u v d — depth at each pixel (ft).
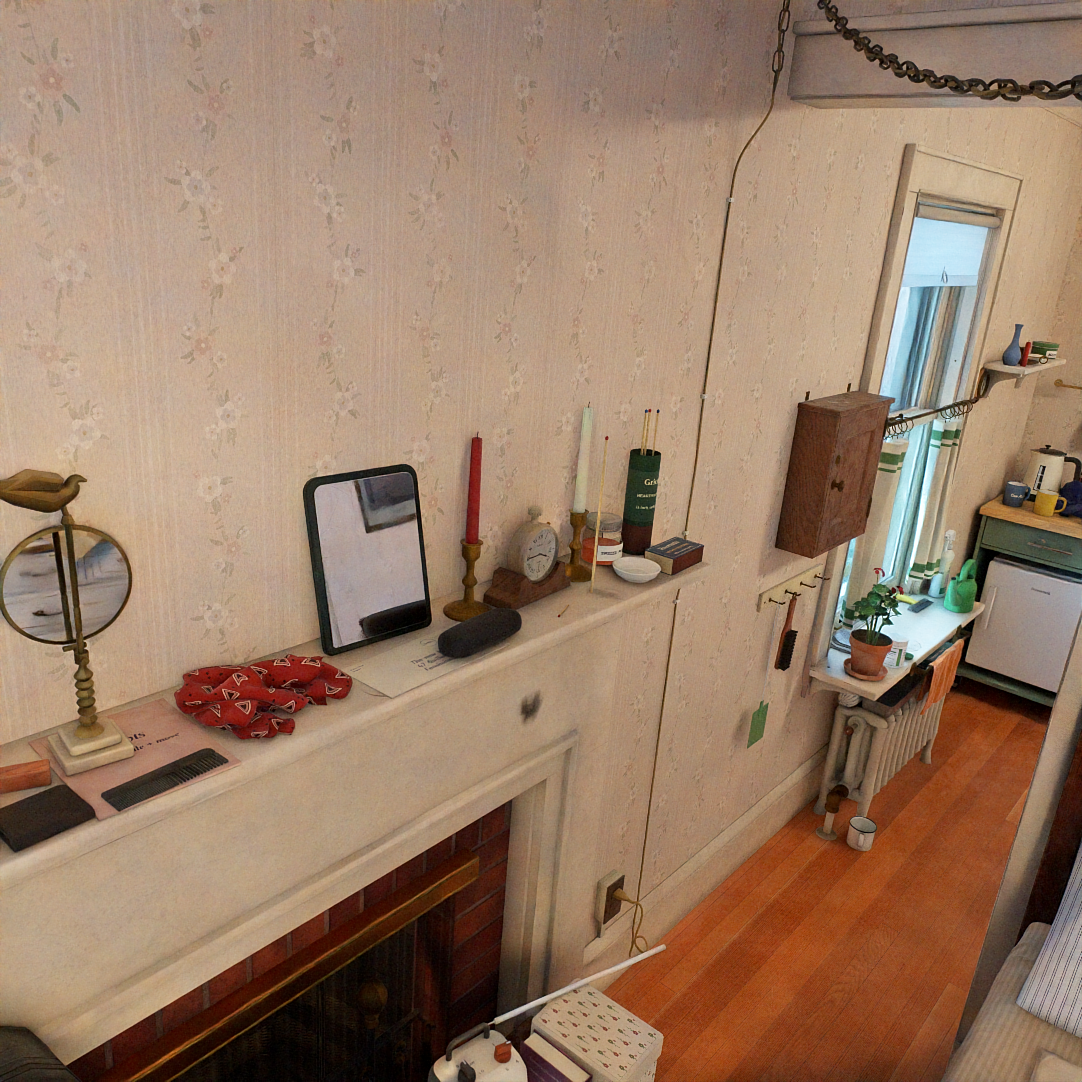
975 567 11.551
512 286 4.858
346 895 4.698
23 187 3.022
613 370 5.731
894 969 8.480
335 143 3.840
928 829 10.547
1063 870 6.069
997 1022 5.186
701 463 6.875
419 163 4.189
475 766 5.227
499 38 4.338
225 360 3.735
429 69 4.090
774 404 7.507
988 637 13.316
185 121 3.355
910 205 8.300
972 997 6.837
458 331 4.656
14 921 3.358
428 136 4.186
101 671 3.701
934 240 9.246
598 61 4.879
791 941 8.717
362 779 4.549
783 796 10.116
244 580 4.097
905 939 8.855
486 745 5.251
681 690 7.665
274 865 4.260
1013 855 6.418
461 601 4.907
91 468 3.445
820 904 9.229
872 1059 7.531
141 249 3.362
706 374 6.554
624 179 5.305
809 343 7.681
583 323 5.384
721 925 8.847
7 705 3.453
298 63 3.620
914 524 11.620
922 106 6.214
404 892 5.404
